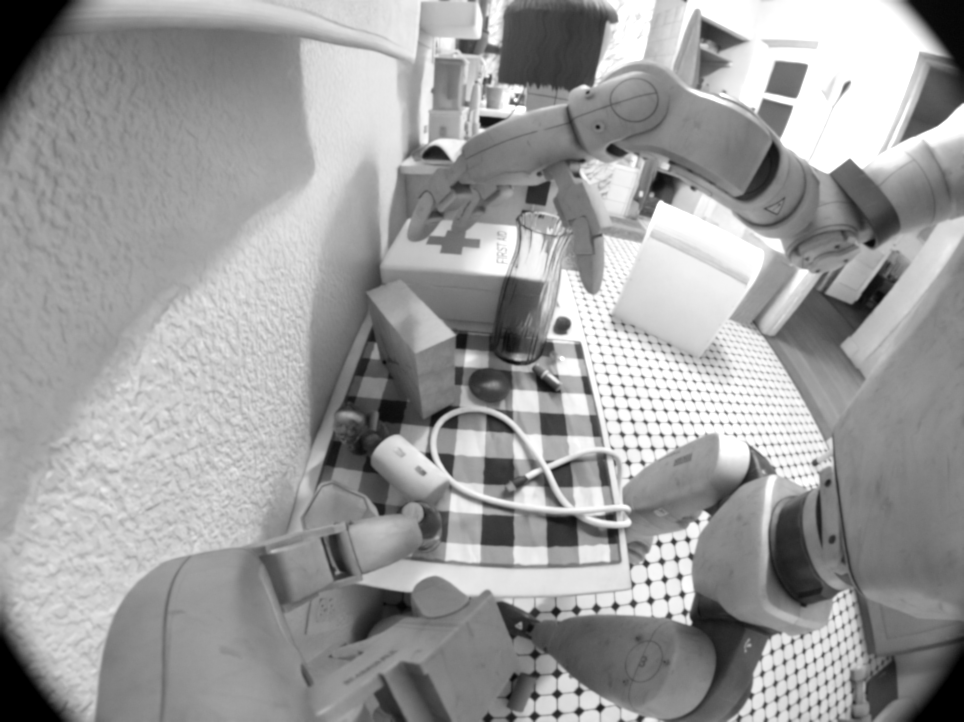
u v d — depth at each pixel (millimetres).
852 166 116
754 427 1173
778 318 1593
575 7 269
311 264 305
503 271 446
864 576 72
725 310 1209
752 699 446
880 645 357
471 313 493
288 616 247
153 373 124
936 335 67
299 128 219
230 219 171
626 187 2485
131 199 89
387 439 307
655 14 1577
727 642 152
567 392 429
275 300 249
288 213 242
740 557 175
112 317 93
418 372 310
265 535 234
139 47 51
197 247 146
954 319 55
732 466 275
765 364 1492
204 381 168
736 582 163
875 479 89
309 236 289
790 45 949
